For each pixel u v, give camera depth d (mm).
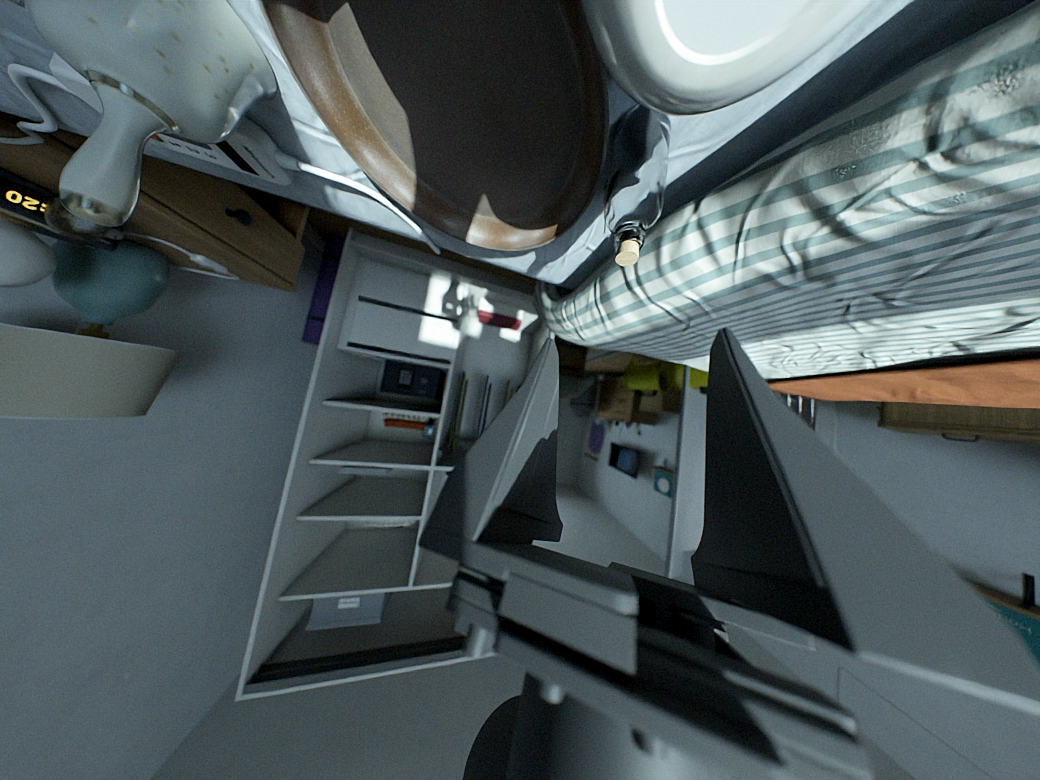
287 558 1046
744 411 61
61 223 331
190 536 849
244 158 196
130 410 495
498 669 1380
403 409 1264
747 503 60
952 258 143
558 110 148
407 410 1242
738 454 64
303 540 1140
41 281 476
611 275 247
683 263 191
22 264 339
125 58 107
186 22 116
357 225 1083
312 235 1149
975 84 72
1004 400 350
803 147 109
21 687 528
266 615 973
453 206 235
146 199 355
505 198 219
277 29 114
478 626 53
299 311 1170
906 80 85
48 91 178
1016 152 81
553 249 288
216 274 608
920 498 1265
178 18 114
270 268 582
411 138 177
